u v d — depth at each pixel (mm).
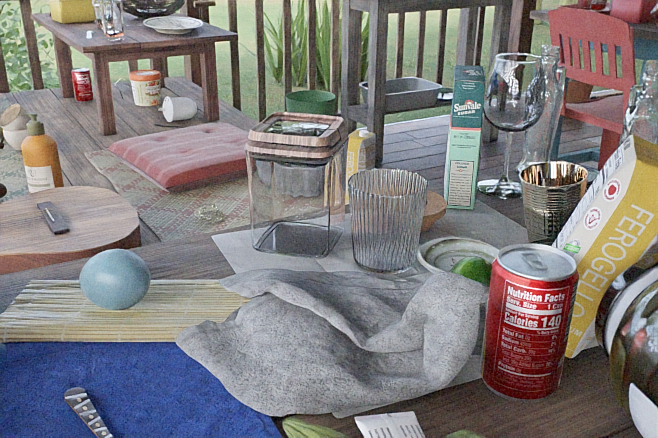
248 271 764
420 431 496
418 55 3818
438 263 813
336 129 814
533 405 601
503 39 3537
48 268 815
